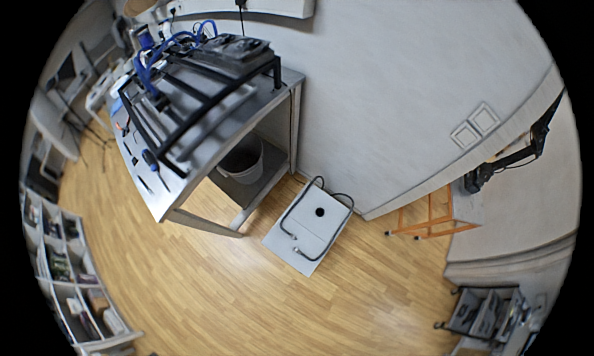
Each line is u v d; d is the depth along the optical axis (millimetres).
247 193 1110
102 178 1250
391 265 1181
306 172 1339
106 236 1021
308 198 935
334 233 874
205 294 1017
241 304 1022
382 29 300
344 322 1006
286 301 1058
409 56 318
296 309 1038
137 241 1083
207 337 868
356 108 592
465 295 865
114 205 1163
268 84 558
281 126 1027
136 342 630
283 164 1221
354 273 1156
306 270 798
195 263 1099
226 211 1272
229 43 379
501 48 98
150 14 517
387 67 389
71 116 1064
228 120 489
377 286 1118
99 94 890
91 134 1501
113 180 1262
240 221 1059
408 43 289
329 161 1010
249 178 1018
